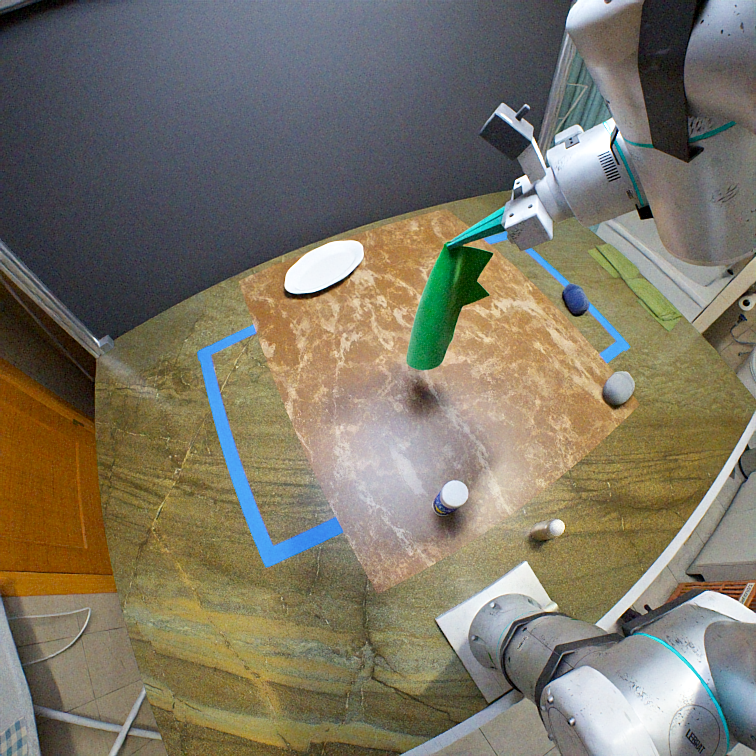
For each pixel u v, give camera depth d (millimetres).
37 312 1146
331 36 519
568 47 690
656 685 138
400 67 648
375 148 844
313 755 364
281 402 743
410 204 1090
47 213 489
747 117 71
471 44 642
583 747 132
